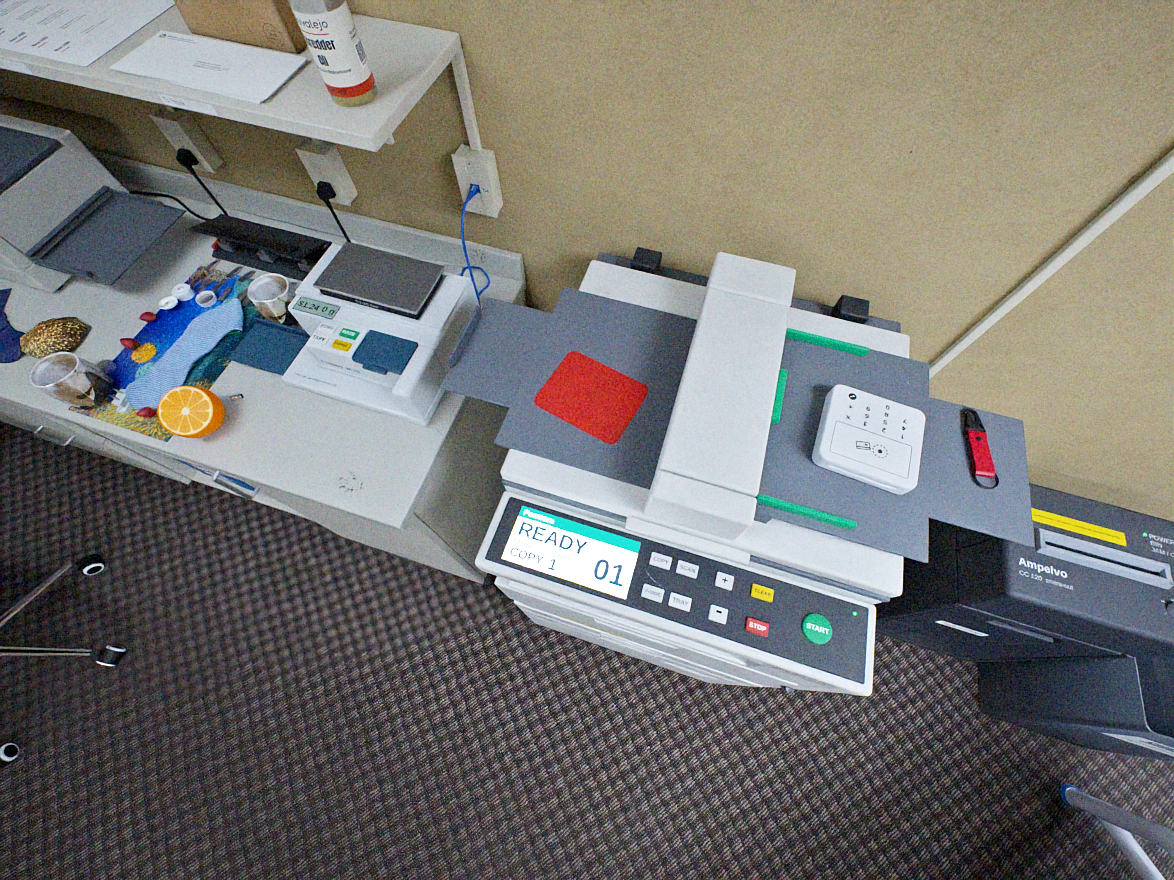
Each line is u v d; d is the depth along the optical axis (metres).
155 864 1.330
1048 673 1.321
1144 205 0.636
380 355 0.872
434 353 0.885
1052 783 1.431
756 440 0.632
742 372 0.679
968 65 0.569
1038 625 1.085
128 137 1.131
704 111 0.700
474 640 1.589
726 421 0.644
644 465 0.702
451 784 1.416
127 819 1.373
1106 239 0.685
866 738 1.477
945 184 0.687
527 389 0.758
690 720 1.494
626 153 0.792
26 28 0.697
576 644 1.587
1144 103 0.551
